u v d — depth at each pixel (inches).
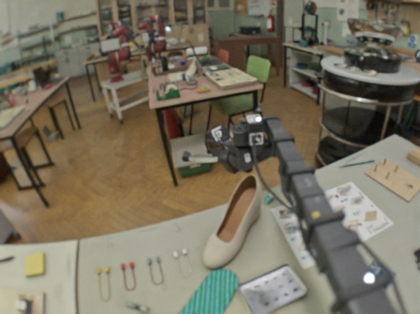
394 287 6.47
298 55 143.90
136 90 151.73
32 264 12.35
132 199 59.15
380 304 6.14
